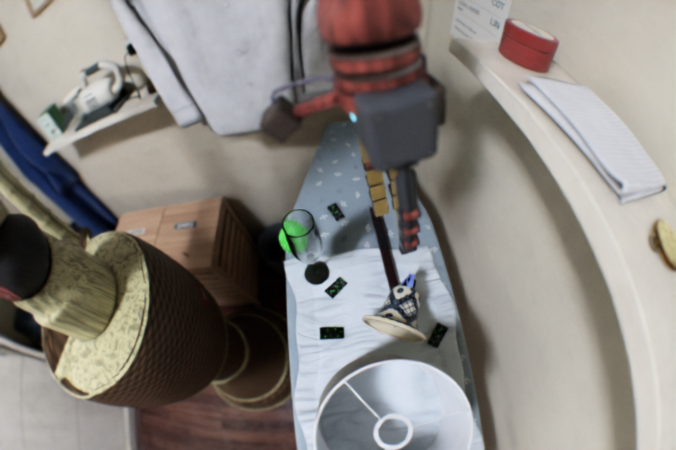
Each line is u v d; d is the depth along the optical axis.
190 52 0.472
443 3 0.512
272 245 1.497
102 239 0.421
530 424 0.335
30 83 0.456
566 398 0.260
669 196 0.120
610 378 0.183
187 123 0.632
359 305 0.543
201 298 0.523
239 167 1.080
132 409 0.998
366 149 0.182
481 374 0.575
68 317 0.239
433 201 0.885
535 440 0.304
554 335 0.322
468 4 0.413
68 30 0.400
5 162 0.651
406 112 0.148
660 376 0.054
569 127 0.156
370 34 0.119
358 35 0.120
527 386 0.375
